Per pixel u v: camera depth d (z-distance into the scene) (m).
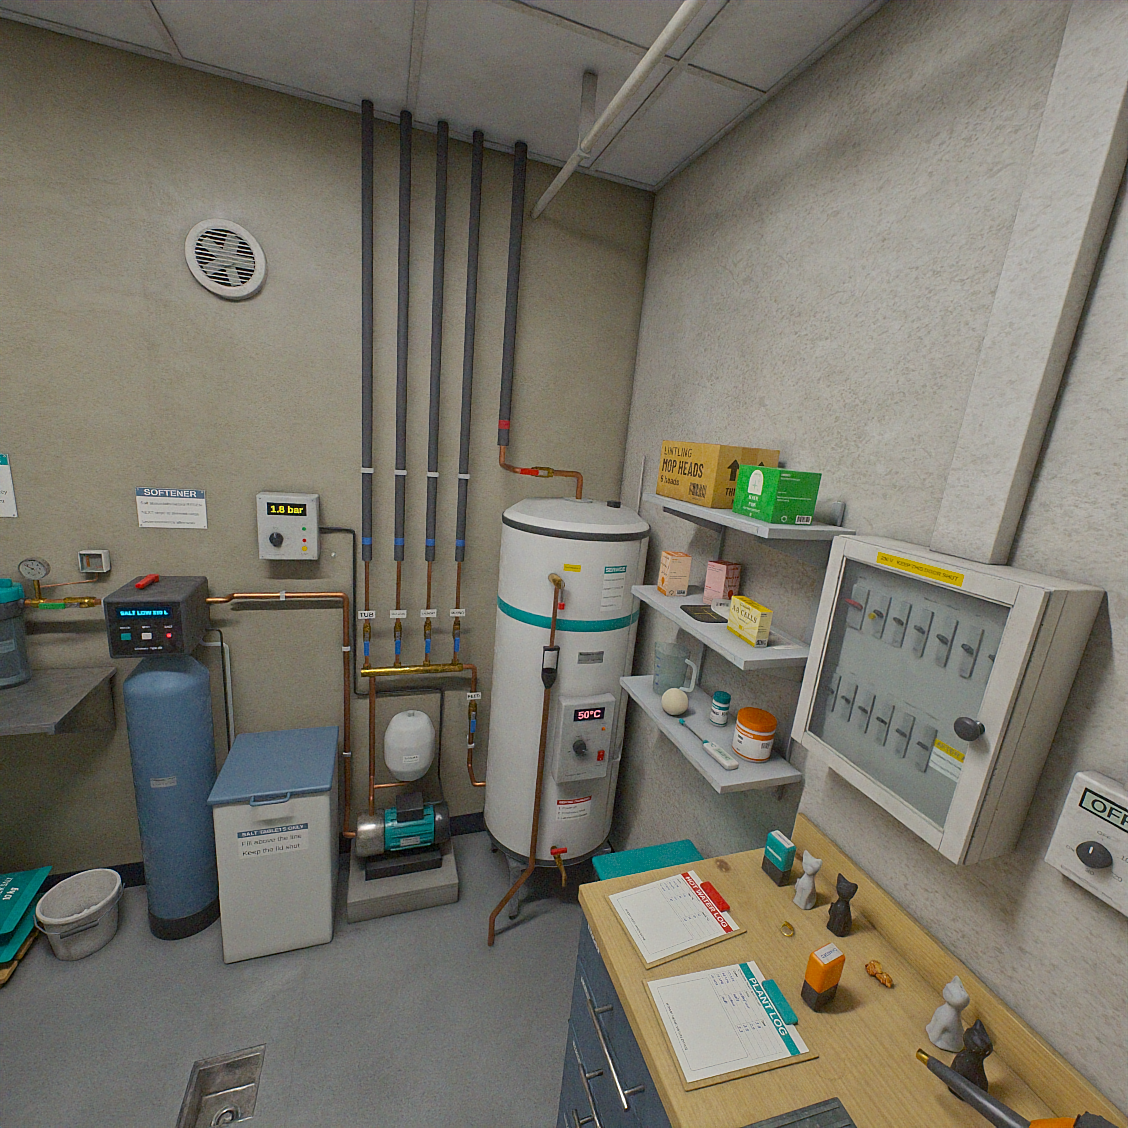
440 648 2.160
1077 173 0.736
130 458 1.672
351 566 1.968
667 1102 0.762
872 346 1.095
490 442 2.012
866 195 1.111
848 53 1.156
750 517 1.161
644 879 1.129
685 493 1.364
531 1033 1.641
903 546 0.952
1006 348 0.818
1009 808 0.803
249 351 1.699
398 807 2.028
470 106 1.555
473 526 2.074
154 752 1.651
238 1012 1.624
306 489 1.854
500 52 1.321
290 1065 1.505
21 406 1.558
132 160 1.498
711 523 1.536
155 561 1.765
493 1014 1.685
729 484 1.270
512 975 1.811
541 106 1.524
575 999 1.150
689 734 1.370
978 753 0.774
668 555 1.502
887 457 1.061
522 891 2.145
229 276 1.623
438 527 2.032
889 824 1.051
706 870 1.168
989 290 0.885
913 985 0.952
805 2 1.093
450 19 1.228
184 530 1.769
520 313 1.928
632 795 2.113
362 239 1.650
